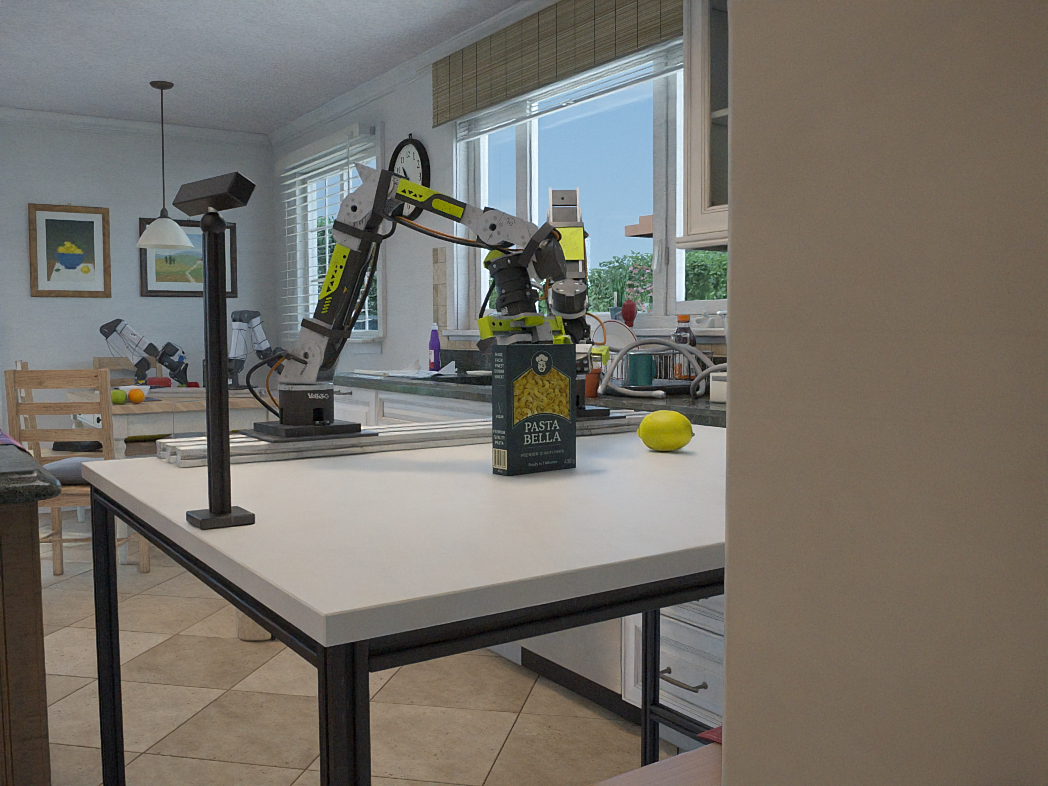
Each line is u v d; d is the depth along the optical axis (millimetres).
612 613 881
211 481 1040
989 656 85
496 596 795
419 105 4714
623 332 3085
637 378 2747
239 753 2470
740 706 111
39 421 5761
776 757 107
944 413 88
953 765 89
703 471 1424
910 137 90
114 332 5013
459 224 4454
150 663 3147
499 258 1530
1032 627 82
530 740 2550
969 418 86
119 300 5983
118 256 5966
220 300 1031
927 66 88
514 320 1505
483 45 4052
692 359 2750
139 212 6023
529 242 1496
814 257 100
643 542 948
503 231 1510
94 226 5871
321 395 1636
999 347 84
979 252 85
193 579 4229
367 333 5429
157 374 6012
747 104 107
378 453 1652
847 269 97
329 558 886
